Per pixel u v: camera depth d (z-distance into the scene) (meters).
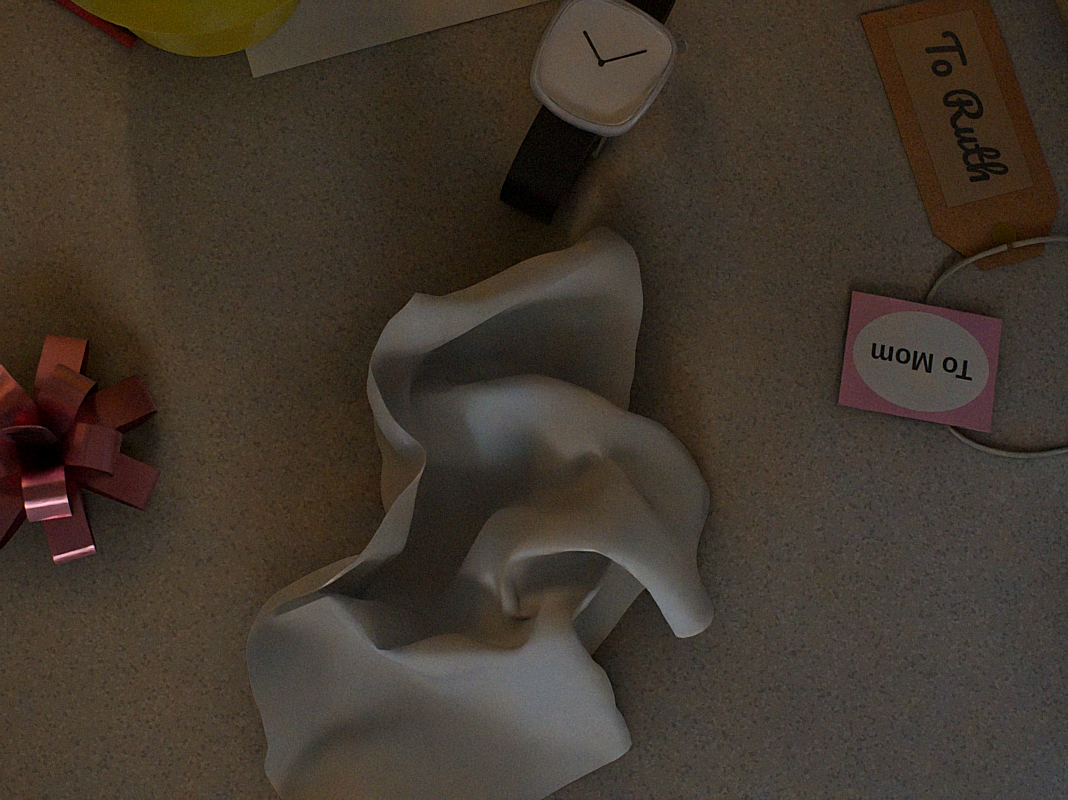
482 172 0.610
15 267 0.591
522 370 0.591
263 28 0.589
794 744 0.582
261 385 0.590
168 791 0.563
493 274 0.603
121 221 0.596
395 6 0.618
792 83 0.625
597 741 0.569
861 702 0.586
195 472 0.583
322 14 0.615
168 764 0.565
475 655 0.535
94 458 0.554
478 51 0.618
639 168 0.615
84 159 0.599
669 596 0.551
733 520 0.594
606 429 0.547
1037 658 0.594
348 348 0.595
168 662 0.571
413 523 0.584
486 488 0.579
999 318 0.615
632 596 0.584
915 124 0.625
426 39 0.617
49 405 0.557
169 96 0.606
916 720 0.587
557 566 0.547
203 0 0.517
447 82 0.615
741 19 0.628
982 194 0.622
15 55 0.604
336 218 0.603
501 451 0.569
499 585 0.538
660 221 0.612
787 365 0.606
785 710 0.584
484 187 0.609
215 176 0.602
